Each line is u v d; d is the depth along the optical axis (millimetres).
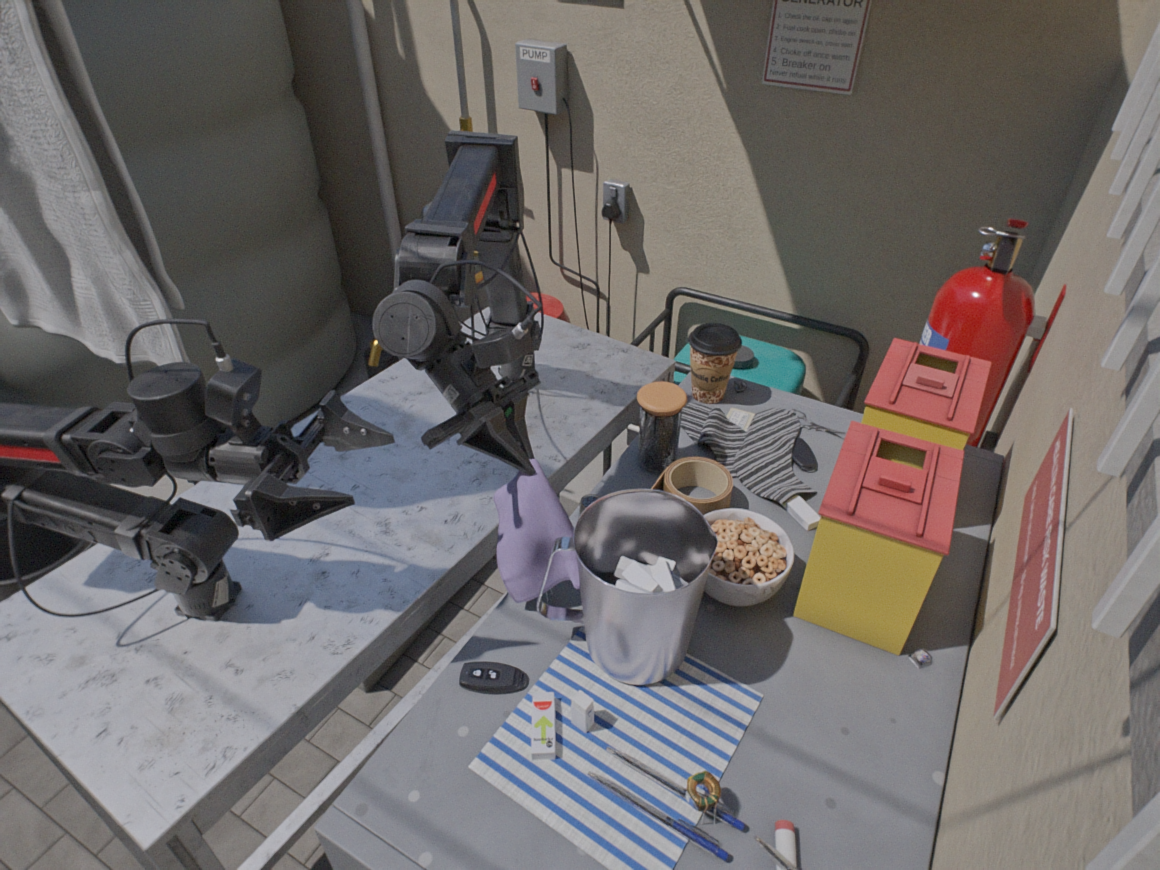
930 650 833
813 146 1932
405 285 713
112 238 747
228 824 1644
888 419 916
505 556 835
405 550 959
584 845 666
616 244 2400
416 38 2361
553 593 894
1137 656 300
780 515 1001
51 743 754
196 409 679
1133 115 708
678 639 748
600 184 2310
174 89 1909
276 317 2401
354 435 742
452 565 940
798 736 751
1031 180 1734
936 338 1198
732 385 1247
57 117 679
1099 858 216
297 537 977
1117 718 375
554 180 2387
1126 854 201
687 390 1235
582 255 2493
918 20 1677
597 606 721
